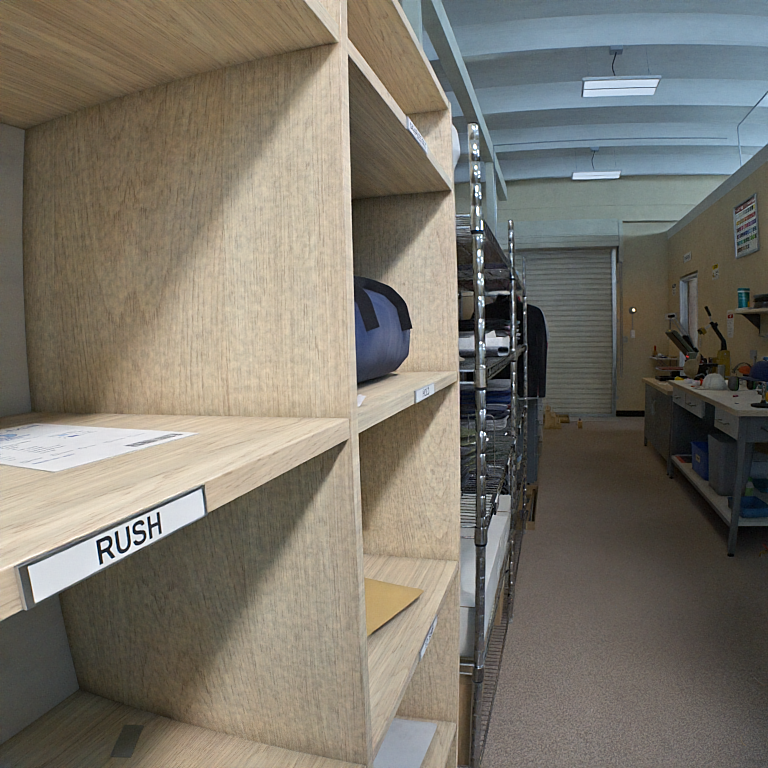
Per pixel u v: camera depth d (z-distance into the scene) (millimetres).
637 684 1957
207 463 332
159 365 553
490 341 2124
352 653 532
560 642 2329
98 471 312
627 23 3777
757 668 1922
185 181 521
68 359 588
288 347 511
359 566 524
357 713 540
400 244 1067
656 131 6119
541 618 2559
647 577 2902
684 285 7338
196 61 476
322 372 504
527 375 3805
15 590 172
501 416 2579
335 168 478
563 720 1797
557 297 8557
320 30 439
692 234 6536
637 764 1523
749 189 4386
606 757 1579
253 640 563
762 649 2048
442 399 1081
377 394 695
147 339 553
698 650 2129
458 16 3981
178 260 533
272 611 551
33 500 250
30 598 175
